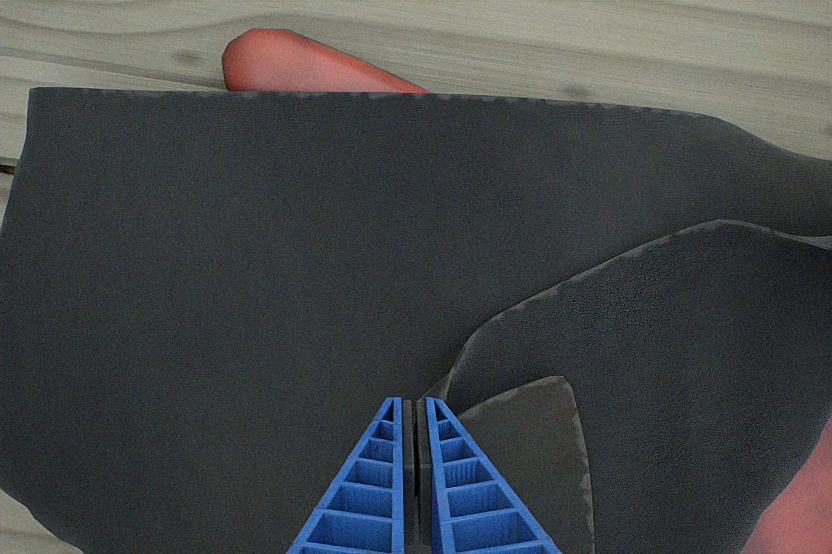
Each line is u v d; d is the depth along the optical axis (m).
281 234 0.176
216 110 0.175
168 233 0.177
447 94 0.174
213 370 0.178
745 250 0.169
